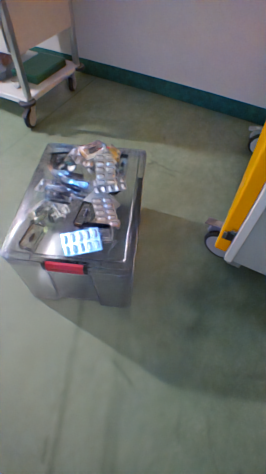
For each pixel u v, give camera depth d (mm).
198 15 1248
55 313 884
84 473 654
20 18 1088
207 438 699
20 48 1148
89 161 823
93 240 691
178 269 983
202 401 748
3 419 714
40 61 1452
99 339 841
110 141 1385
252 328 866
